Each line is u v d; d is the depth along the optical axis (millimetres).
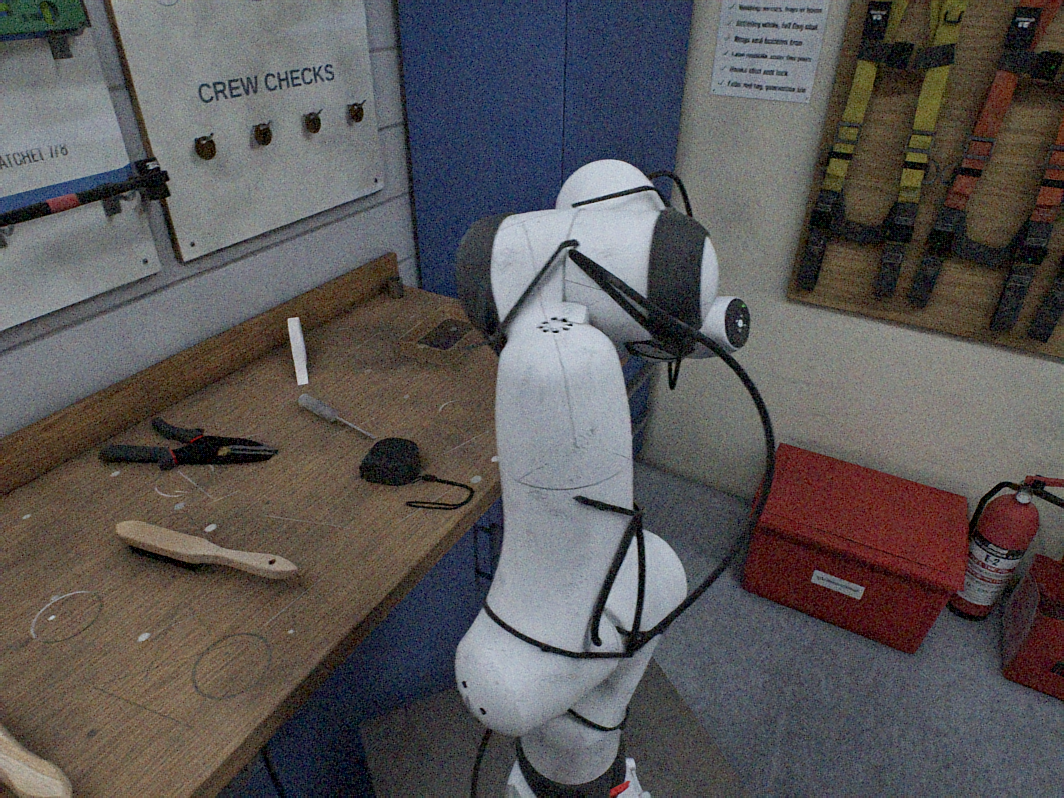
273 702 716
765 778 1540
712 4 1687
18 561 885
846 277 1812
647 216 521
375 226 1557
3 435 989
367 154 1443
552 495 506
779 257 1900
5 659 757
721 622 1912
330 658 776
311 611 819
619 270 501
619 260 501
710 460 2356
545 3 1232
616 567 539
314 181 1339
